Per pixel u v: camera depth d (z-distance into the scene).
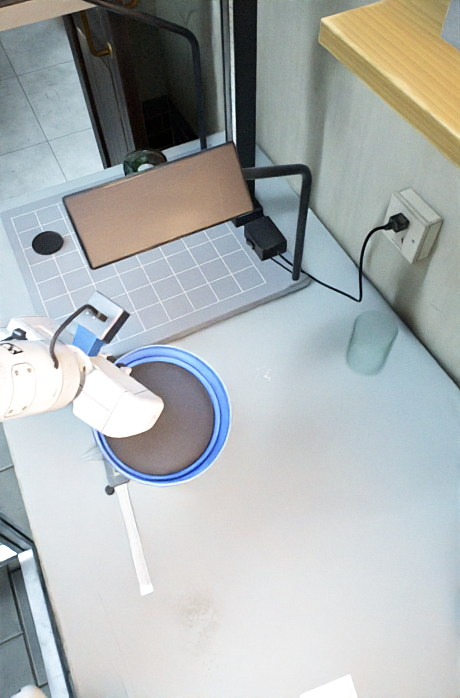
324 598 0.765
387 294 1.074
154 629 0.751
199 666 0.725
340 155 1.040
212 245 1.112
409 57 0.449
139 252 0.664
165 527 0.826
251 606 0.762
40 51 3.007
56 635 1.326
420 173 0.850
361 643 0.733
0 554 1.412
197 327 1.009
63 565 0.801
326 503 0.837
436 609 0.752
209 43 1.414
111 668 0.727
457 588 0.765
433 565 0.783
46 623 1.319
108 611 0.765
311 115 1.083
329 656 0.726
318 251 1.124
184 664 0.726
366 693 0.701
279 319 1.032
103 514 0.840
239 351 0.995
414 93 0.421
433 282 0.925
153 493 0.855
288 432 0.903
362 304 1.044
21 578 1.508
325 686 0.706
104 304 0.598
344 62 0.480
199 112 1.191
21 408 0.501
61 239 1.133
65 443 0.907
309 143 1.132
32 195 1.247
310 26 0.971
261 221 1.097
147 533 0.822
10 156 2.518
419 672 0.712
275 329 1.019
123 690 0.712
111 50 1.261
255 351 0.994
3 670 1.387
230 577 0.784
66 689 1.242
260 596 0.769
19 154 2.524
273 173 0.774
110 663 0.730
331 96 0.994
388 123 0.875
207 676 0.718
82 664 0.730
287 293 1.058
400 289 1.025
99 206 0.641
